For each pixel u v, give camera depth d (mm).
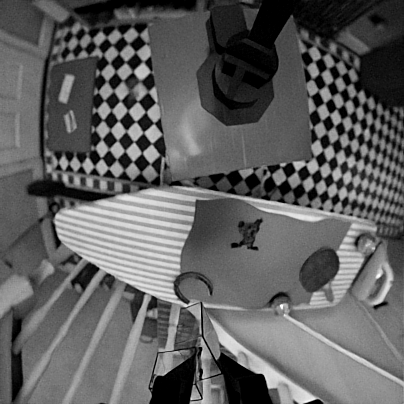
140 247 446
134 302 921
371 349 338
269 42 194
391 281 357
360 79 939
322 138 1143
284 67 366
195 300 502
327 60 940
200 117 419
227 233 425
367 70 842
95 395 628
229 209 406
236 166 456
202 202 402
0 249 822
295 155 440
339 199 1293
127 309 1321
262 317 524
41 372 219
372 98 985
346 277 481
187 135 434
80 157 1232
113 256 460
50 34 850
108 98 1092
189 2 775
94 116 1132
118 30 920
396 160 1135
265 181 1268
